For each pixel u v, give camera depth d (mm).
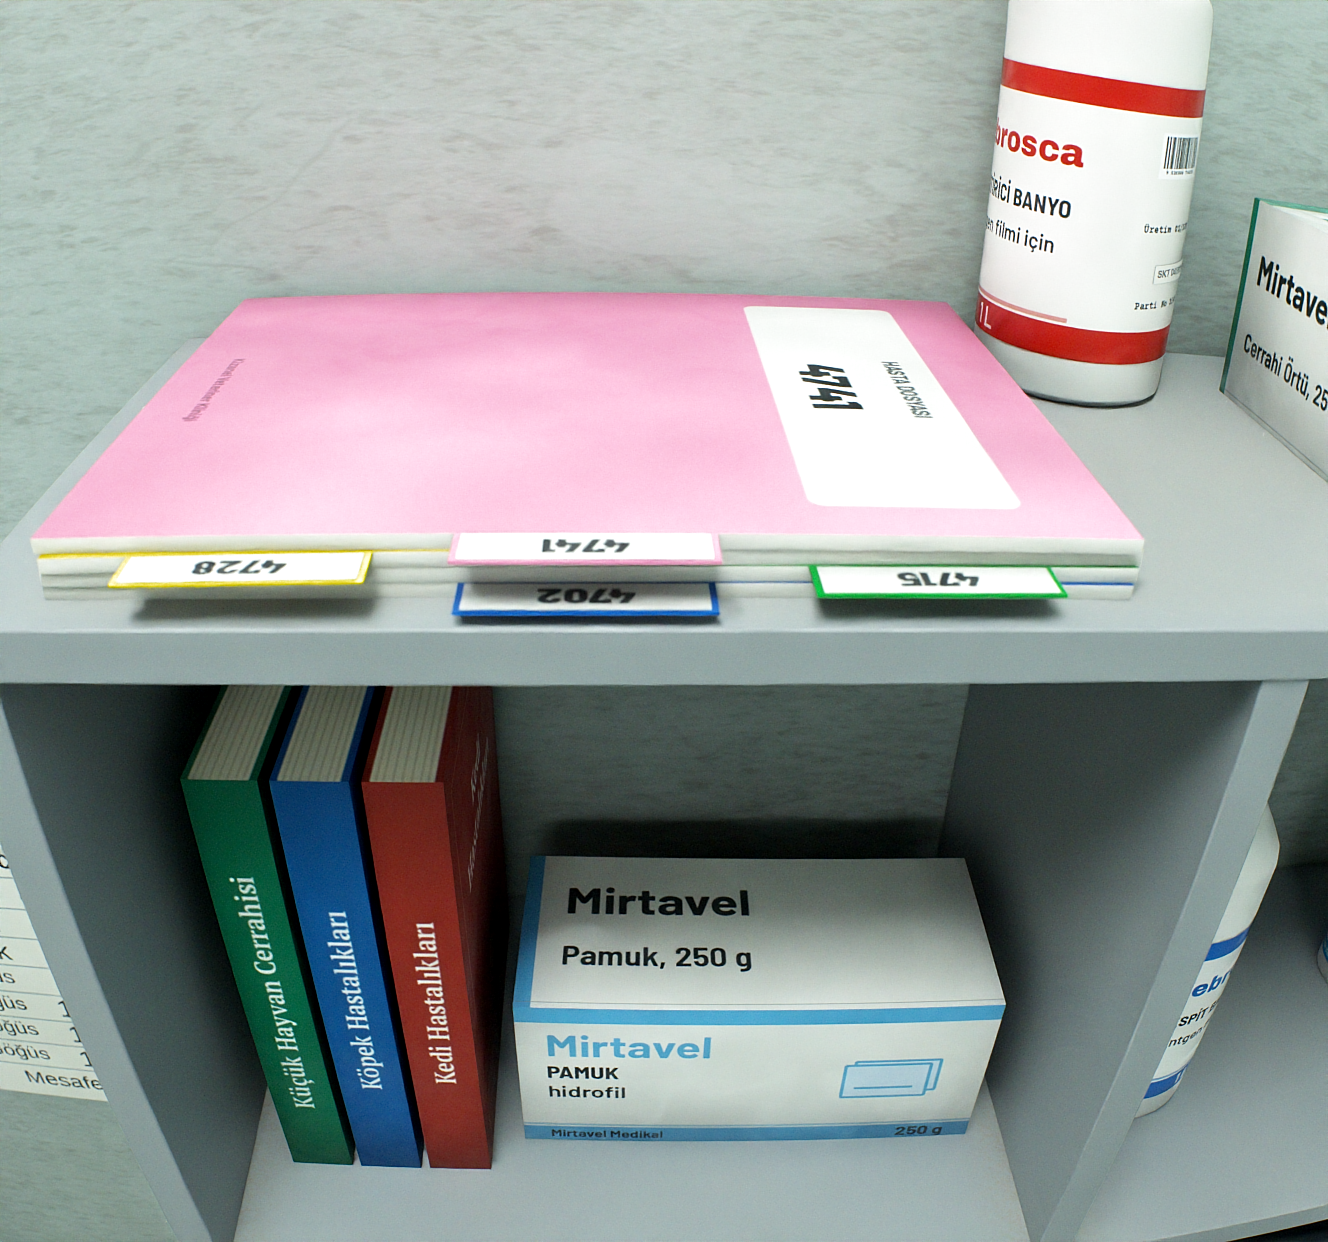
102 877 393
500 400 405
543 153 498
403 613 323
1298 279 436
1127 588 340
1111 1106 448
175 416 391
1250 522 392
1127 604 340
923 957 546
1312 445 436
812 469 363
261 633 314
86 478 347
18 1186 888
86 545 315
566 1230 523
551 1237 519
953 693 657
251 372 428
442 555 323
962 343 478
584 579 329
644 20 470
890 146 503
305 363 436
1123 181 427
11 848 350
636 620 323
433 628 317
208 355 445
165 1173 444
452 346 454
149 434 377
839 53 481
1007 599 340
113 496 337
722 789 683
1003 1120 569
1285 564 366
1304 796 716
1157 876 412
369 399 404
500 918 635
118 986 400
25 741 337
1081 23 402
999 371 450
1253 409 481
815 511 338
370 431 380
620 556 311
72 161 482
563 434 380
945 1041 533
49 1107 825
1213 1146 558
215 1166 489
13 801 340
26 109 467
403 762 433
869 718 663
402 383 418
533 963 537
